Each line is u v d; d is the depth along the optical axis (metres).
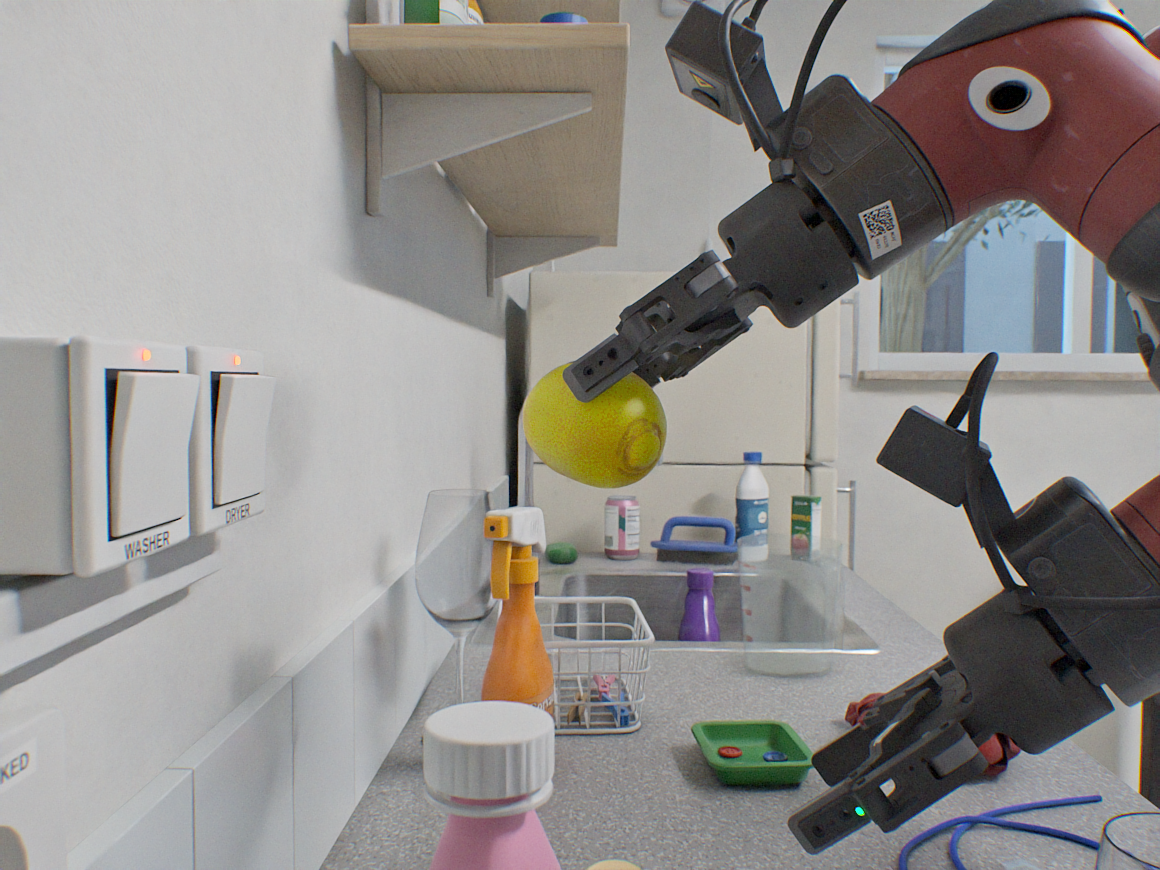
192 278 0.508
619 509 1.877
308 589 0.709
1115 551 0.481
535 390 0.597
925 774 0.478
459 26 0.753
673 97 2.715
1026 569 0.497
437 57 0.773
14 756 0.278
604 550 1.908
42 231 0.374
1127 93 0.483
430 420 1.188
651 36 2.709
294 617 0.677
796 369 1.974
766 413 1.980
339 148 0.782
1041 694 0.490
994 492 0.515
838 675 1.151
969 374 2.671
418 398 1.112
